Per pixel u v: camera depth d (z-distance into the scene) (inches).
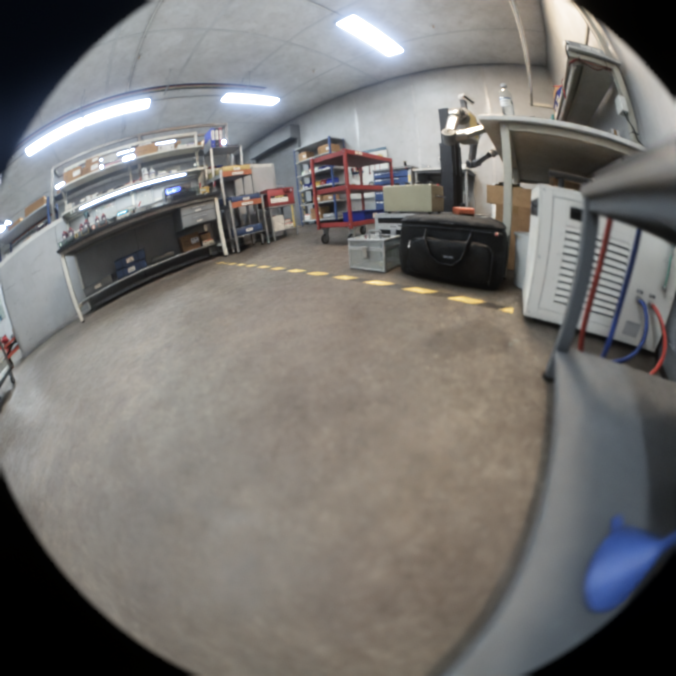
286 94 117.65
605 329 18.79
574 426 8.98
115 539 4.65
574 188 34.46
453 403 16.53
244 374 21.44
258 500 10.63
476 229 32.53
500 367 19.29
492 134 33.52
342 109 141.80
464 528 8.45
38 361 23.93
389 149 141.47
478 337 23.96
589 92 15.28
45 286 36.72
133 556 4.40
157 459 11.91
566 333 14.17
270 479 11.99
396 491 11.13
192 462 12.38
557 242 19.44
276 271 56.59
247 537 8.41
